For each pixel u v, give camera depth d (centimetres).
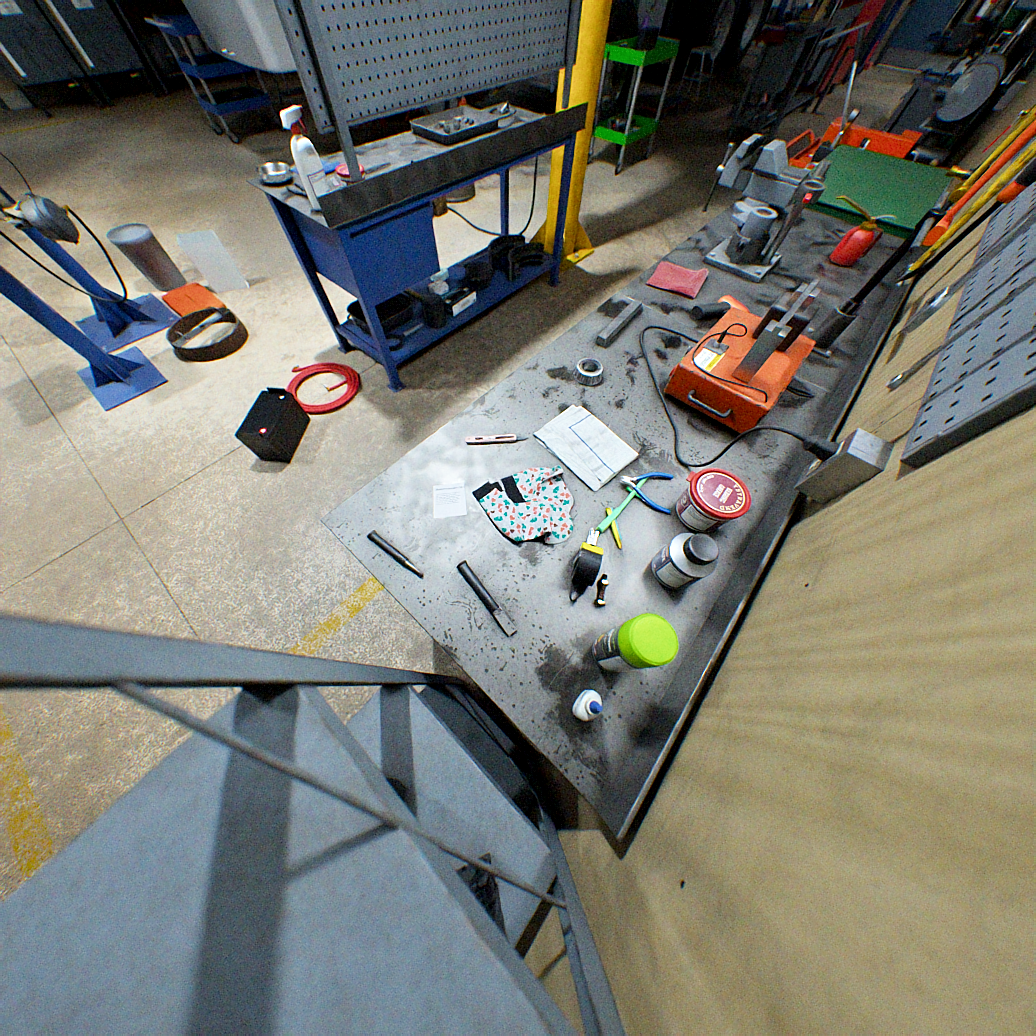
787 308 81.2
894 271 129.4
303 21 102.2
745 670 48.3
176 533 165.9
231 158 394.5
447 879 23.8
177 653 19.5
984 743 21.1
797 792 29.4
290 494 178.0
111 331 231.7
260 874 23.0
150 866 23.0
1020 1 215.9
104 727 127.4
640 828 44.8
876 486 51.1
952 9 631.2
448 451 82.8
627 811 43.7
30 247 290.4
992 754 20.4
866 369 86.1
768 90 419.3
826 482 59.3
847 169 178.1
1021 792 18.4
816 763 29.7
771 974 22.5
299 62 106.9
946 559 32.2
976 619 26.3
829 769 28.4
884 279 126.4
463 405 211.8
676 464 82.4
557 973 39.9
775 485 80.1
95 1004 20.1
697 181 392.3
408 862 23.4
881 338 92.5
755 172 141.3
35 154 387.4
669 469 81.6
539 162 409.8
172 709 16.5
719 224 145.2
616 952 34.6
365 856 23.5
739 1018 22.4
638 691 58.5
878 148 214.0
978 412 39.0
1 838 112.1
